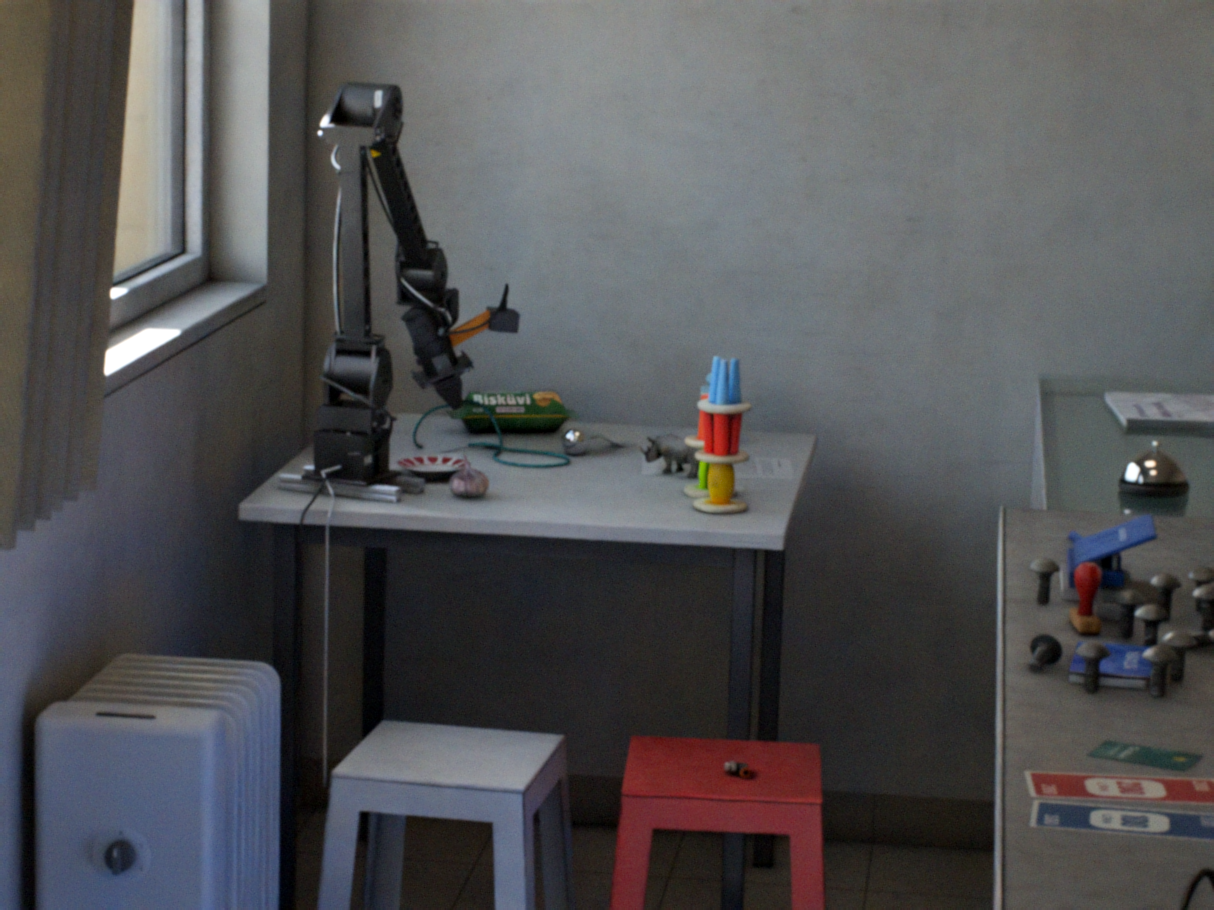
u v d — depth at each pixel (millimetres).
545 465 4902
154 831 3888
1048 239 5248
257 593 5172
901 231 5277
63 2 3220
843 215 5284
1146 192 5214
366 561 5317
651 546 4556
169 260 4987
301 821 5506
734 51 5257
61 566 4048
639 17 5266
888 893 5213
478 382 5416
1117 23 5169
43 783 3896
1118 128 5200
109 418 4236
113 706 3929
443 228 5374
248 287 5067
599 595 5458
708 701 5469
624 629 5464
